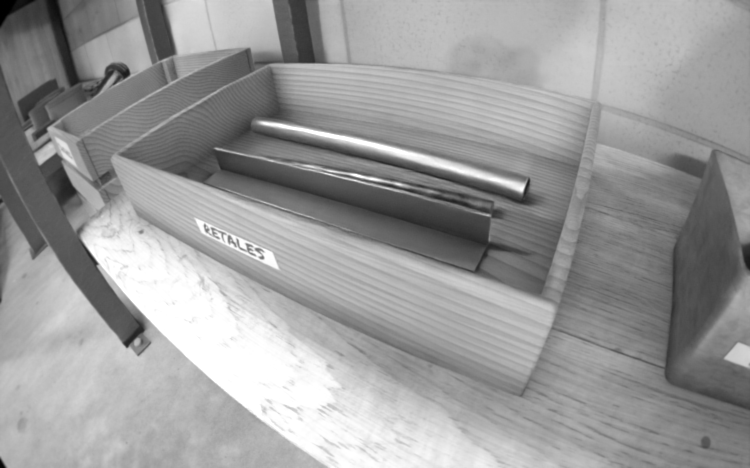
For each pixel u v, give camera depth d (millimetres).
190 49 822
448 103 387
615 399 186
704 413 161
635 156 378
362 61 603
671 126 387
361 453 184
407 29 522
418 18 500
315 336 245
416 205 287
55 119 780
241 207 224
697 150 380
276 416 203
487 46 475
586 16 371
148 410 383
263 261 252
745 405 148
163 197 291
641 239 280
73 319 500
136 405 387
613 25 357
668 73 349
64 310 516
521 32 435
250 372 226
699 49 302
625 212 307
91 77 1355
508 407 195
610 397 187
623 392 188
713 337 145
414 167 353
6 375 399
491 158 370
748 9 223
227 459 342
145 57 967
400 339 222
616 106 422
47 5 1096
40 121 823
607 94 420
